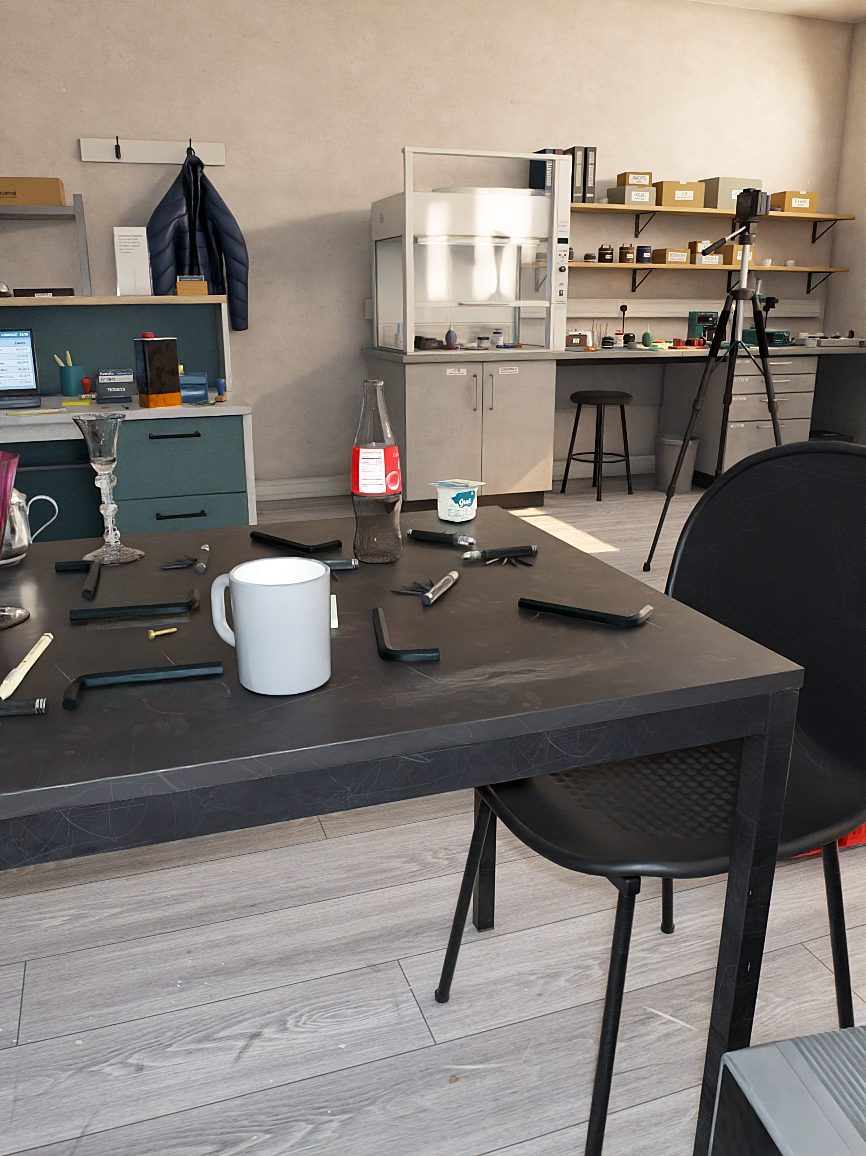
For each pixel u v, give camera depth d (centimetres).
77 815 59.8
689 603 135.2
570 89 482.9
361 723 67.3
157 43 414.4
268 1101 122.4
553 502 482.0
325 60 439.8
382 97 453.3
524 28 466.1
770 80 518.8
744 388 487.0
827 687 112.8
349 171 458.3
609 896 165.2
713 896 164.9
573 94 484.1
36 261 423.8
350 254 470.1
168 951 151.1
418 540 117.6
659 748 74.6
